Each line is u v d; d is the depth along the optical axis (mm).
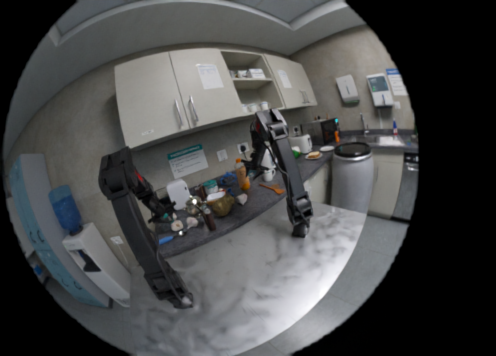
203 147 1197
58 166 708
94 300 390
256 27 912
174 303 192
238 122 1299
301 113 1659
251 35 1079
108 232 919
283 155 397
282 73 1099
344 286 280
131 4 326
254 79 1013
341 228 262
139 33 669
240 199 775
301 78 1227
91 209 864
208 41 1130
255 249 384
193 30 880
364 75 567
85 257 595
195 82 821
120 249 930
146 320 138
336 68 963
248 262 337
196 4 519
